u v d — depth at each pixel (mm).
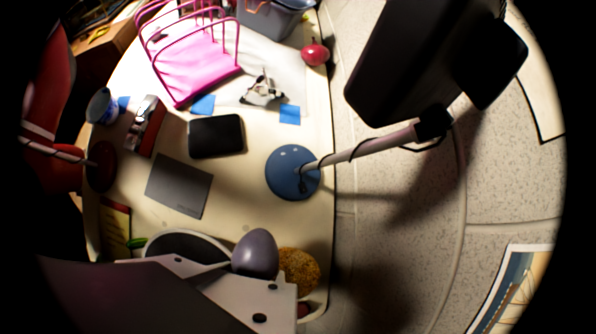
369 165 269
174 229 195
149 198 217
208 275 72
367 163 274
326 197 338
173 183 238
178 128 256
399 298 146
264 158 306
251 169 294
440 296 88
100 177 160
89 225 133
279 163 296
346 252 298
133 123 172
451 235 109
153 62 131
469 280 62
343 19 324
